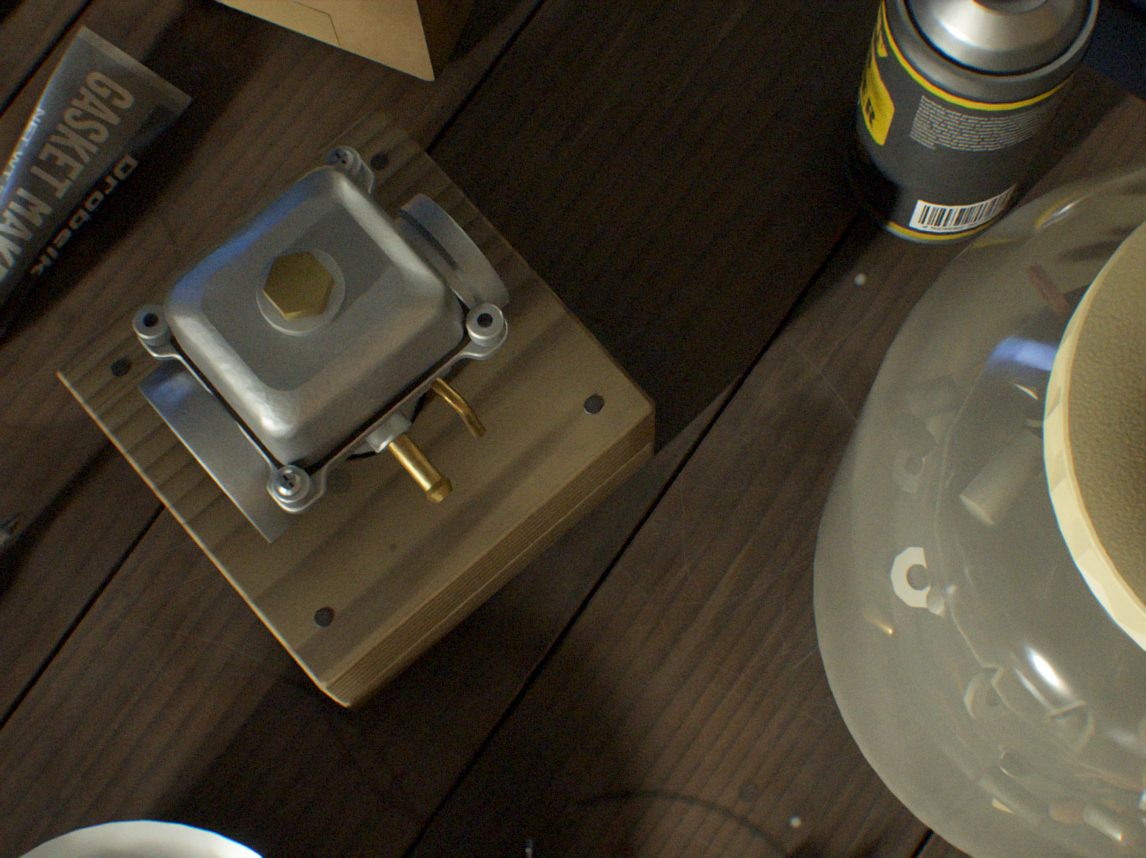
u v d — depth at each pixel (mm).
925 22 653
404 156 732
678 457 784
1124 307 490
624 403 711
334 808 761
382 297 610
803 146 808
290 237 615
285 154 815
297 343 608
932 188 742
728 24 820
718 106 813
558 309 719
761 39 818
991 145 698
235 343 609
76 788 765
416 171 731
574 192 808
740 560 775
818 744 760
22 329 803
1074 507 490
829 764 758
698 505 780
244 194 812
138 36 828
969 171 722
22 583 782
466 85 818
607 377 713
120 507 787
